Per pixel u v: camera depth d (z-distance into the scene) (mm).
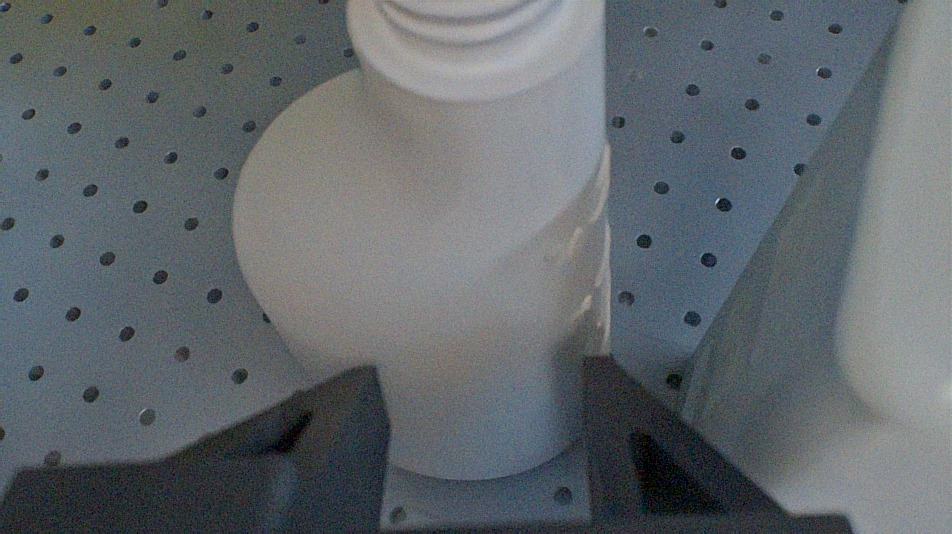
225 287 293
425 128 105
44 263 303
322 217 138
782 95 313
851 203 102
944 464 89
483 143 105
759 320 140
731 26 330
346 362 152
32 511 78
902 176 94
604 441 109
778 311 128
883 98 103
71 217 312
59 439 272
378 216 130
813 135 304
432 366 147
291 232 144
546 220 126
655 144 307
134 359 283
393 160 118
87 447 270
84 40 352
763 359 128
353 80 150
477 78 98
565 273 141
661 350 271
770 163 300
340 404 110
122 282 297
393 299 136
